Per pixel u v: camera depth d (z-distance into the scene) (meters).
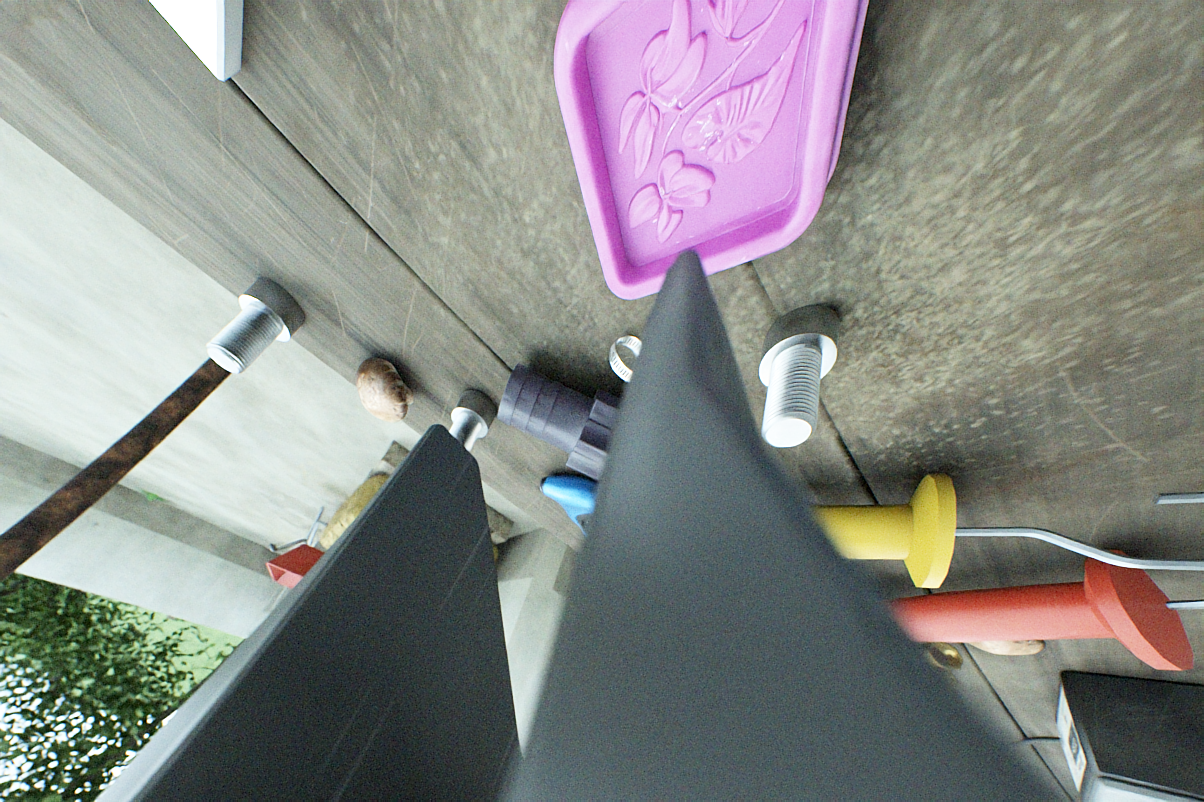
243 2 0.171
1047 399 0.198
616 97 0.146
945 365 0.195
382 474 2.016
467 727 0.077
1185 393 0.187
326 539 2.386
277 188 0.222
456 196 0.195
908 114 0.140
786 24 0.127
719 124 0.143
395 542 0.069
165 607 4.743
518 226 0.196
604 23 0.135
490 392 0.297
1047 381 0.192
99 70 0.211
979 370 0.194
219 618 5.008
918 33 0.129
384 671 0.066
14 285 1.933
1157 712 0.355
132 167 0.245
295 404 2.001
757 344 0.208
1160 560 0.198
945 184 0.150
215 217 0.251
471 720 0.078
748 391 0.232
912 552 0.234
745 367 0.220
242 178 0.225
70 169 0.262
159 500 4.822
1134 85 0.131
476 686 0.079
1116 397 0.192
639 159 0.155
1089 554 0.209
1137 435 0.204
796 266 0.177
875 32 0.130
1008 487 0.241
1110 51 0.128
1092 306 0.168
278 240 0.248
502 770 0.082
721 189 0.157
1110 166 0.142
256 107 0.198
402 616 0.069
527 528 2.382
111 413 2.888
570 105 0.141
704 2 0.128
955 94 0.136
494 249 0.209
